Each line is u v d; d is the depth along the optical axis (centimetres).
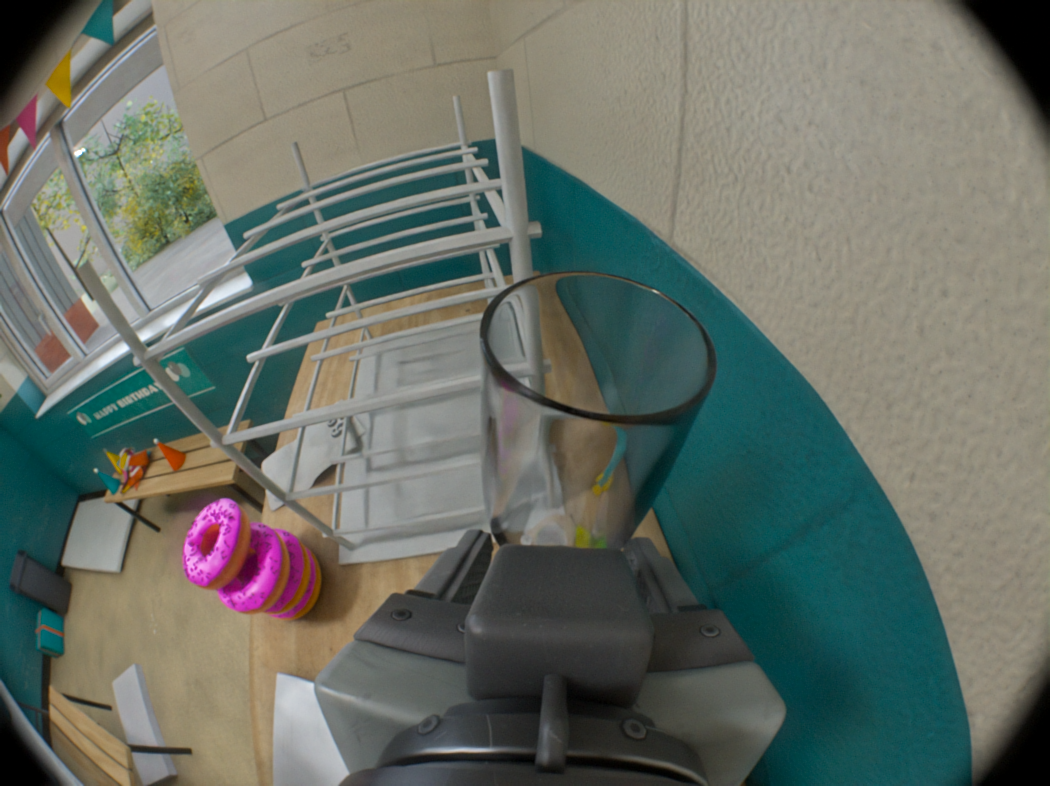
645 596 9.0
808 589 14.4
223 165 58.2
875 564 9.7
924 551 7.0
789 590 16.1
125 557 112.0
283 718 22.2
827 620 12.4
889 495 9.2
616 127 25.0
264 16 33.1
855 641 9.9
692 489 29.0
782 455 16.8
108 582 98.7
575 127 33.5
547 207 56.3
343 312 46.7
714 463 24.7
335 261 49.6
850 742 7.4
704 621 5.8
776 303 15.1
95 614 82.1
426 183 80.7
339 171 71.8
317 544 38.7
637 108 20.8
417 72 57.6
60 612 71.2
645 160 23.0
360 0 39.0
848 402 11.5
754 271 16.1
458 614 6.5
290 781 17.0
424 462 45.3
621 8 15.3
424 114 66.4
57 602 68.1
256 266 83.3
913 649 6.1
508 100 10.1
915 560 7.4
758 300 16.5
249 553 29.1
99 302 9.7
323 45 45.4
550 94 36.7
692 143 16.9
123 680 60.4
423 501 41.6
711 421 24.3
